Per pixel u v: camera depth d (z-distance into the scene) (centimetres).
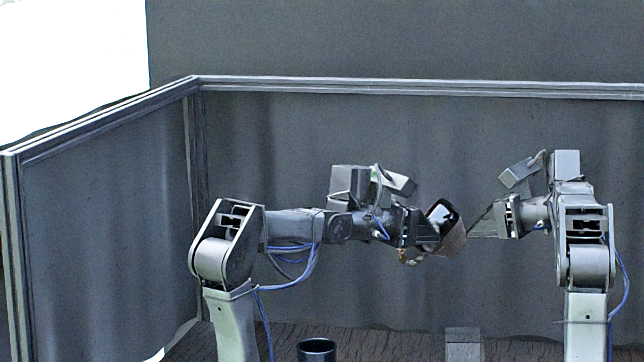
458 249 201.5
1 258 169.1
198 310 248.1
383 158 234.8
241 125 240.4
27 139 174.4
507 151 227.2
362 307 243.5
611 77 251.6
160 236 229.5
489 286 234.1
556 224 162.4
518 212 192.7
